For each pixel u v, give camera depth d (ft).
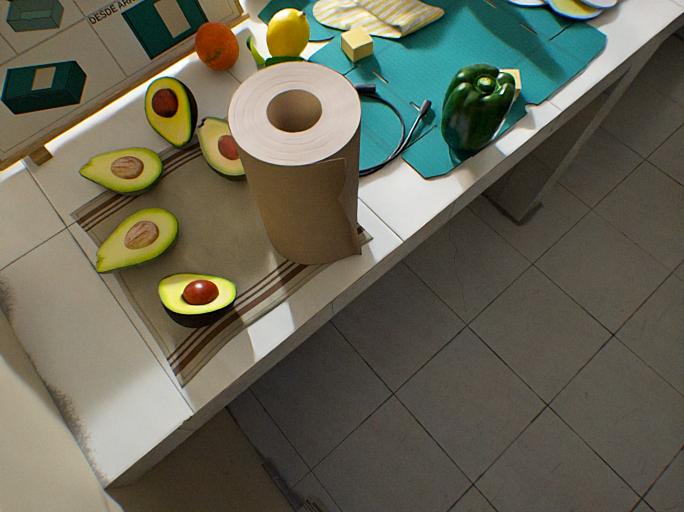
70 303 1.711
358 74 2.135
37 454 1.275
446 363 4.550
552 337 4.632
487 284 4.883
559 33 2.226
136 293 1.718
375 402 4.413
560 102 2.051
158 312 1.685
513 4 2.302
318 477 4.156
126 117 2.074
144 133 2.034
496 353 4.579
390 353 4.604
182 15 2.096
